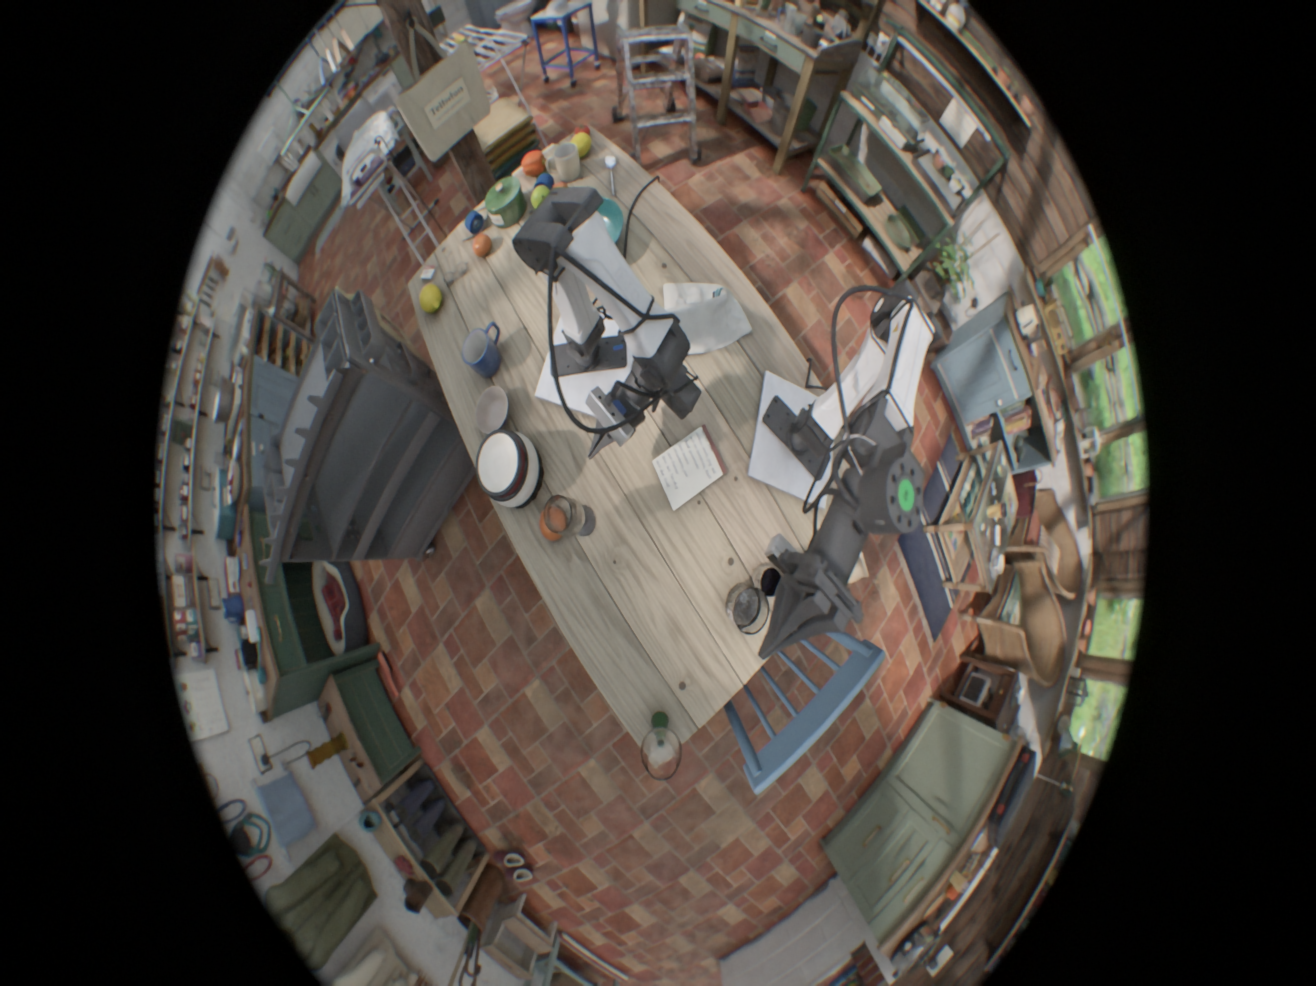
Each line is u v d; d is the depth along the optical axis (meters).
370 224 1.714
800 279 1.599
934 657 1.427
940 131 0.692
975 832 0.494
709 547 0.737
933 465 1.518
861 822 1.194
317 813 0.575
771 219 1.633
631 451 0.753
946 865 0.527
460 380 0.771
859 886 0.869
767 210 1.639
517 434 0.660
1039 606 0.878
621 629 0.724
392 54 0.971
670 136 1.696
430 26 0.268
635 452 0.753
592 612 0.727
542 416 0.761
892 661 1.435
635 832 1.378
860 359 0.465
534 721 1.429
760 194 1.651
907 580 1.469
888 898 0.671
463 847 1.229
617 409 0.531
